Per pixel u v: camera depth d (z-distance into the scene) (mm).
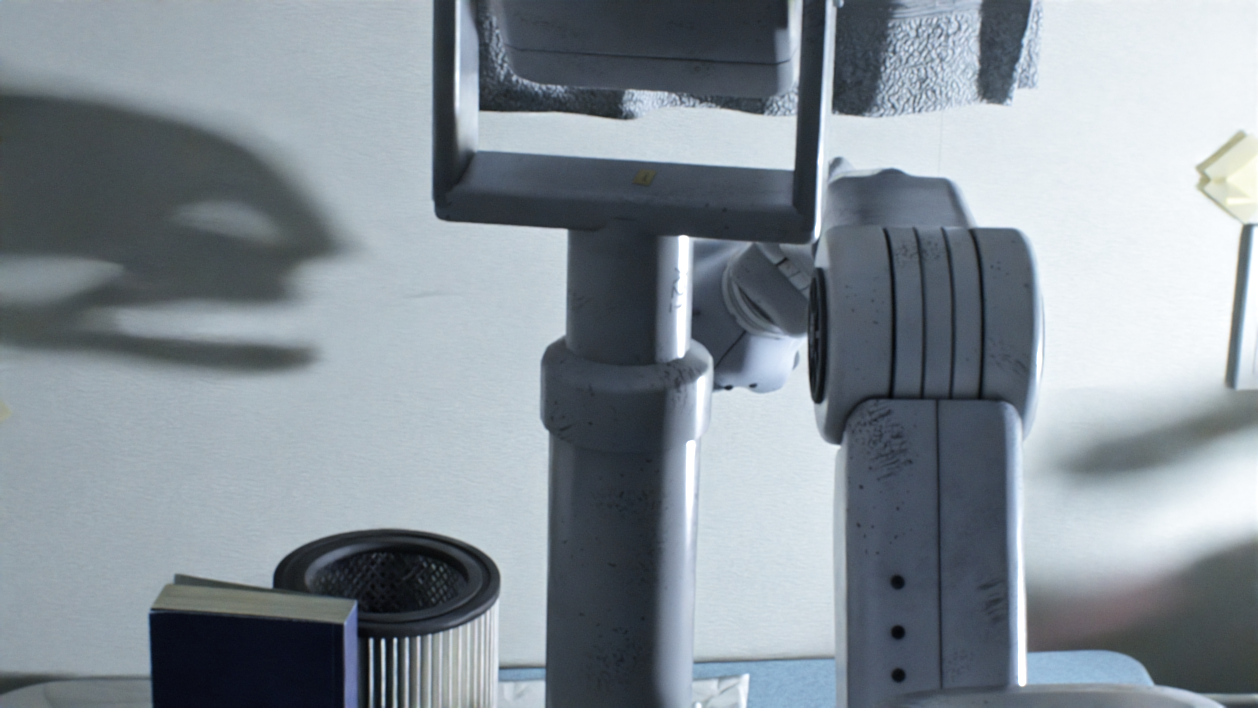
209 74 1850
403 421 1954
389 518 1980
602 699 1004
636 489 974
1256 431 2028
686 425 971
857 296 1245
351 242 1903
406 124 1877
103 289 1896
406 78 1866
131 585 1977
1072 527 2040
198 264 1897
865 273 1250
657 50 970
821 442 1994
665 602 995
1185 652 2088
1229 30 1915
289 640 1625
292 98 1862
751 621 2040
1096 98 1922
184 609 1626
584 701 1007
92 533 1960
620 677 1000
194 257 1895
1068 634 2072
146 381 1923
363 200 1893
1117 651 2082
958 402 1249
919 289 1248
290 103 1863
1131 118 1930
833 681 1946
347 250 1905
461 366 1944
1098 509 2037
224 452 1948
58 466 1939
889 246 1267
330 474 1963
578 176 958
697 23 947
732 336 1726
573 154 1897
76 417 1927
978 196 1939
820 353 1262
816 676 1952
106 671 2000
